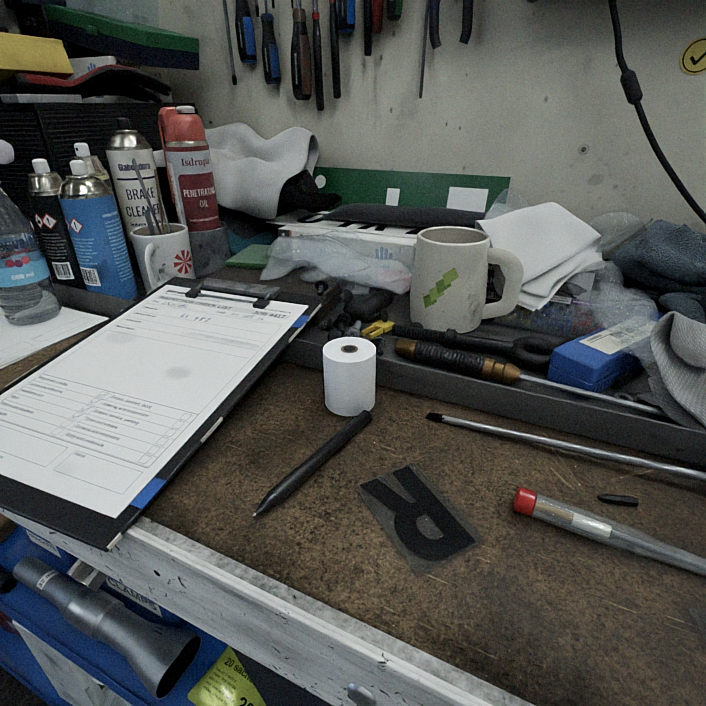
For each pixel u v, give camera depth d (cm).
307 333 55.4
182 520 31.0
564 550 28.7
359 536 29.7
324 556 28.4
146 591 33.3
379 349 50.0
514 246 55.5
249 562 28.1
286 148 77.4
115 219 59.4
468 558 28.2
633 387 44.4
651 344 38.6
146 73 70.4
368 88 74.4
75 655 56.2
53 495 32.3
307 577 27.2
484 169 72.1
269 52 76.0
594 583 26.7
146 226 66.4
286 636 26.3
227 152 79.2
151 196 68.1
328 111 79.0
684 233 54.6
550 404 38.3
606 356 42.4
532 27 61.6
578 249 56.6
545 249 56.6
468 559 28.2
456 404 42.6
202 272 72.2
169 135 64.2
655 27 56.3
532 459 36.0
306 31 72.9
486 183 72.3
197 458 36.4
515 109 66.6
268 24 74.6
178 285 59.4
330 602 25.8
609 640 23.9
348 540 29.5
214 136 81.7
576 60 61.1
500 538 29.5
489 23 63.5
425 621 24.8
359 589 26.5
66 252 61.7
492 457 36.2
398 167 77.9
